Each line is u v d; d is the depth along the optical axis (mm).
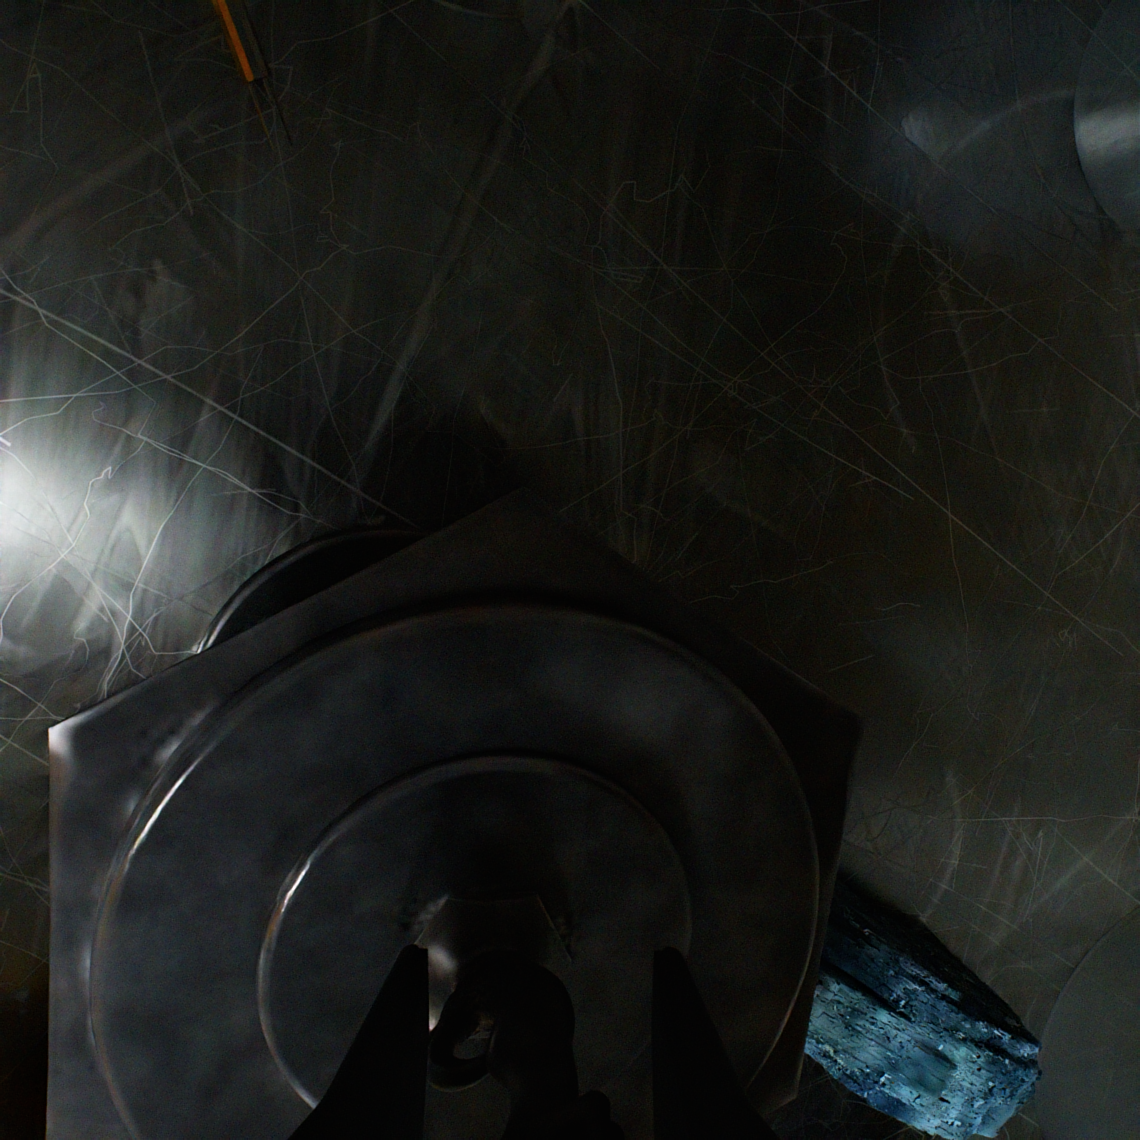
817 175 258
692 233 254
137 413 234
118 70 217
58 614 240
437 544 166
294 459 244
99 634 243
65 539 236
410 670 164
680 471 268
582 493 263
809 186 258
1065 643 309
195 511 242
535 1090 149
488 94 236
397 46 229
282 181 230
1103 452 297
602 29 238
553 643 168
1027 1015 340
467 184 239
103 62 216
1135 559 308
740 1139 123
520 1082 152
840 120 256
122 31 216
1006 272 276
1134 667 317
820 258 263
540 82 238
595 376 257
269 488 244
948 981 287
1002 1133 350
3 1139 266
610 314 254
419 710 167
